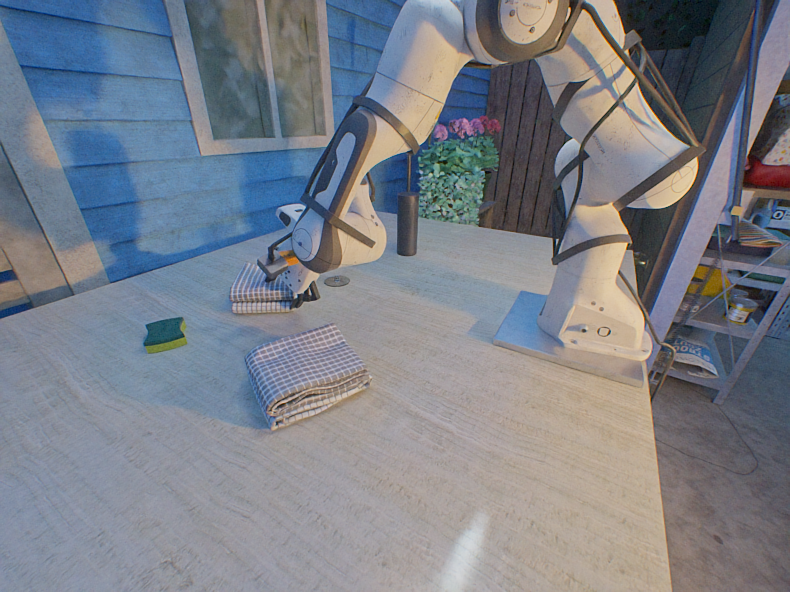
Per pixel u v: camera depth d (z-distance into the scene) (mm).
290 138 1537
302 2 1505
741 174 1326
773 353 2274
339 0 1577
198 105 1186
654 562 377
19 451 487
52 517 409
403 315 842
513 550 386
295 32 1514
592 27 456
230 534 395
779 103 1504
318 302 894
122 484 447
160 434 517
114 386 607
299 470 468
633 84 475
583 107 519
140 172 1106
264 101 1429
